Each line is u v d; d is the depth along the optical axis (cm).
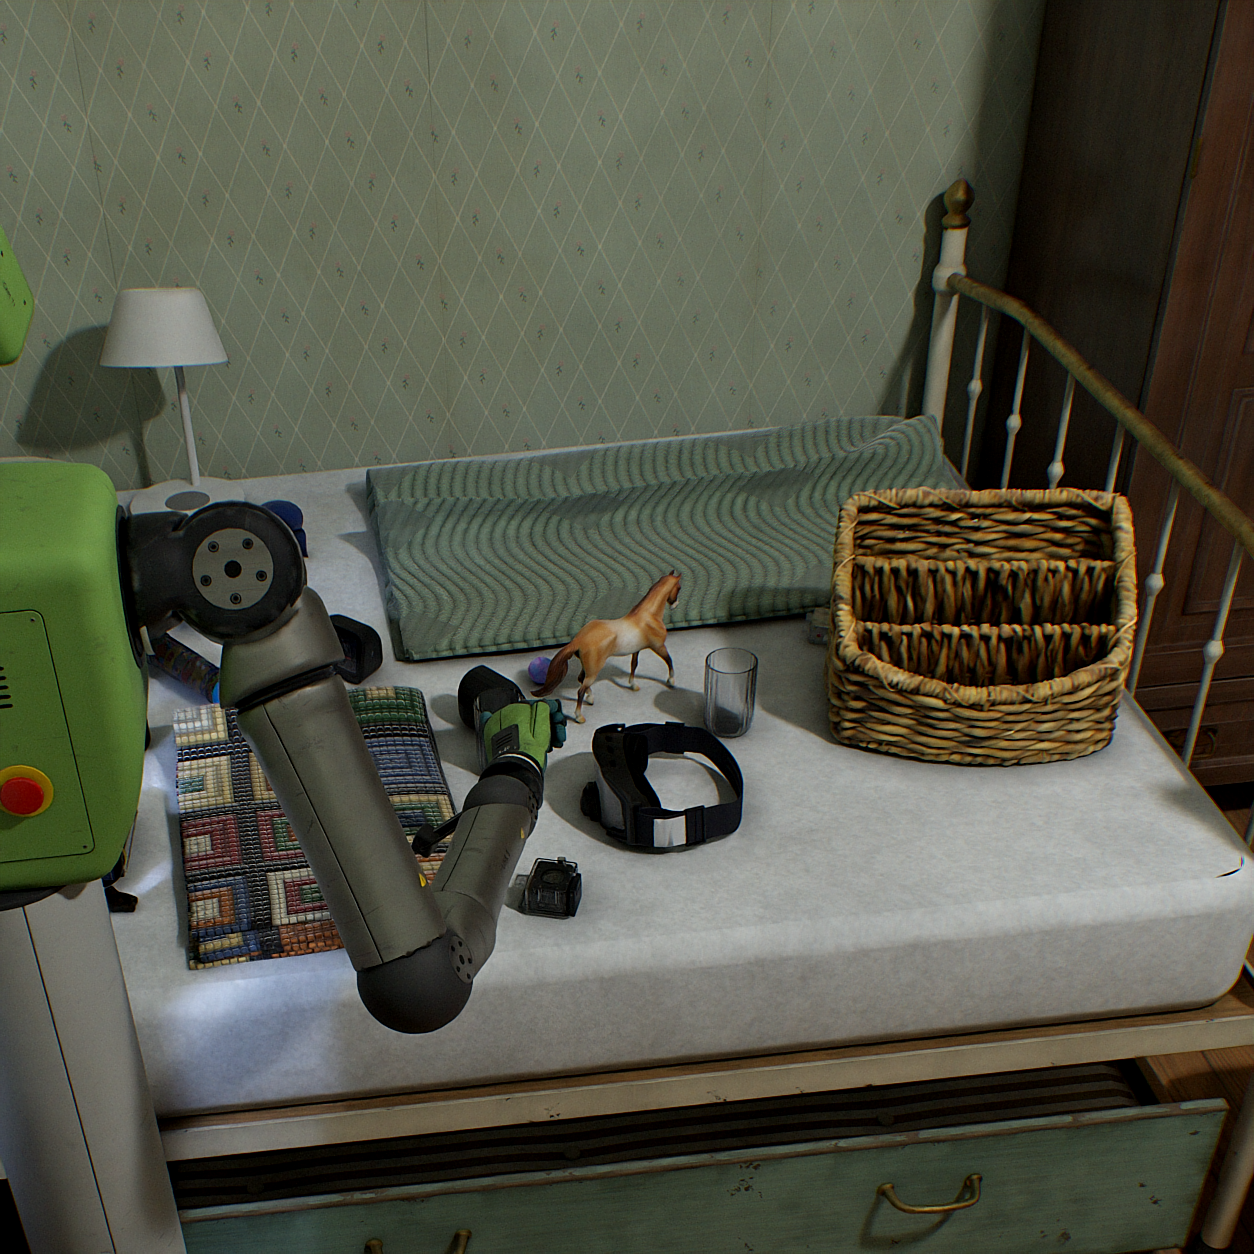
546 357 297.0
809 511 267.4
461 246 284.3
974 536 220.0
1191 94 226.3
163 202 276.1
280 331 290.5
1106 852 200.9
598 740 209.9
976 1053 203.8
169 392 295.4
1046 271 276.4
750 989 196.5
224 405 297.6
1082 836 203.5
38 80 263.6
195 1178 229.7
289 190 276.6
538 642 243.2
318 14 261.2
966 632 212.2
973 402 283.5
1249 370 246.3
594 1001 195.7
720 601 247.5
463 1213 211.2
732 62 270.2
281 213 278.7
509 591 254.3
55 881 140.2
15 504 129.3
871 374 303.8
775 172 281.1
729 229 286.1
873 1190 214.8
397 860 137.6
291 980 193.3
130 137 269.7
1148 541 261.9
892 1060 203.4
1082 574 213.1
